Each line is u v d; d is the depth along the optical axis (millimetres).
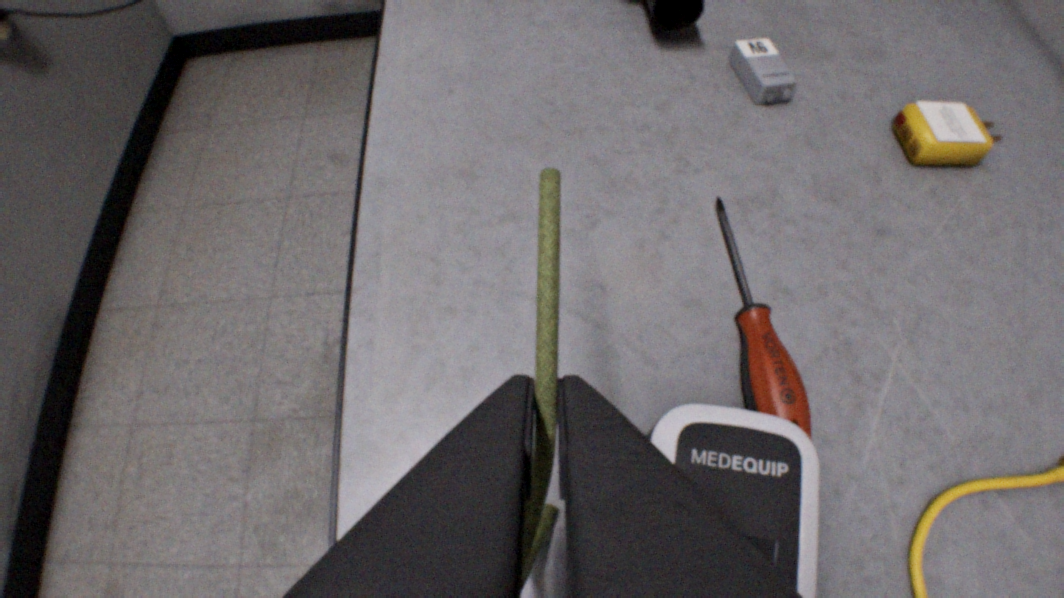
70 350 1162
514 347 272
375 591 70
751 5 409
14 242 1008
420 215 307
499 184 318
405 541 80
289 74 1674
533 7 397
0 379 950
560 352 271
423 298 283
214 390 1194
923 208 320
